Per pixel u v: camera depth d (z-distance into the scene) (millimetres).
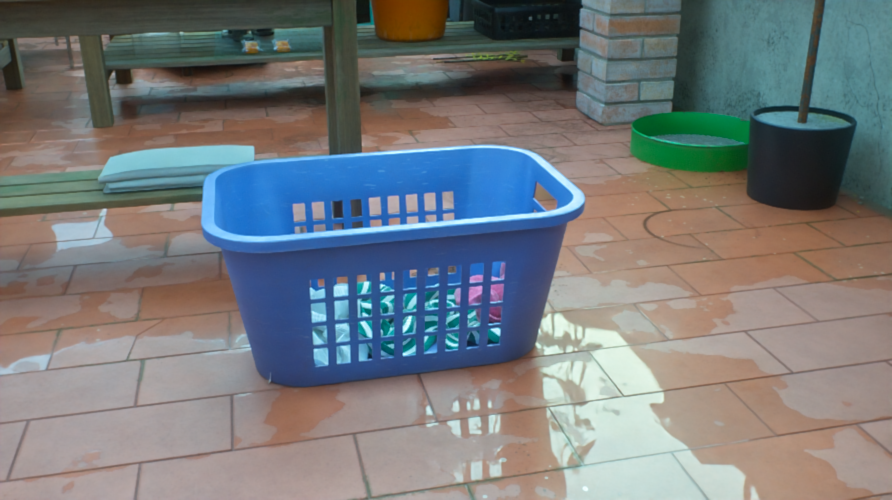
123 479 1150
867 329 1524
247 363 1428
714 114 2644
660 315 1578
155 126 2836
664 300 1634
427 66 3747
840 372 1392
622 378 1378
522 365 1417
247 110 3033
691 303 1622
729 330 1524
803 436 1232
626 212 2073
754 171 2122
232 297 1657
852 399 1319
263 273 1243
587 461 1182
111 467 1174
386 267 1278
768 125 2042
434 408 1302
